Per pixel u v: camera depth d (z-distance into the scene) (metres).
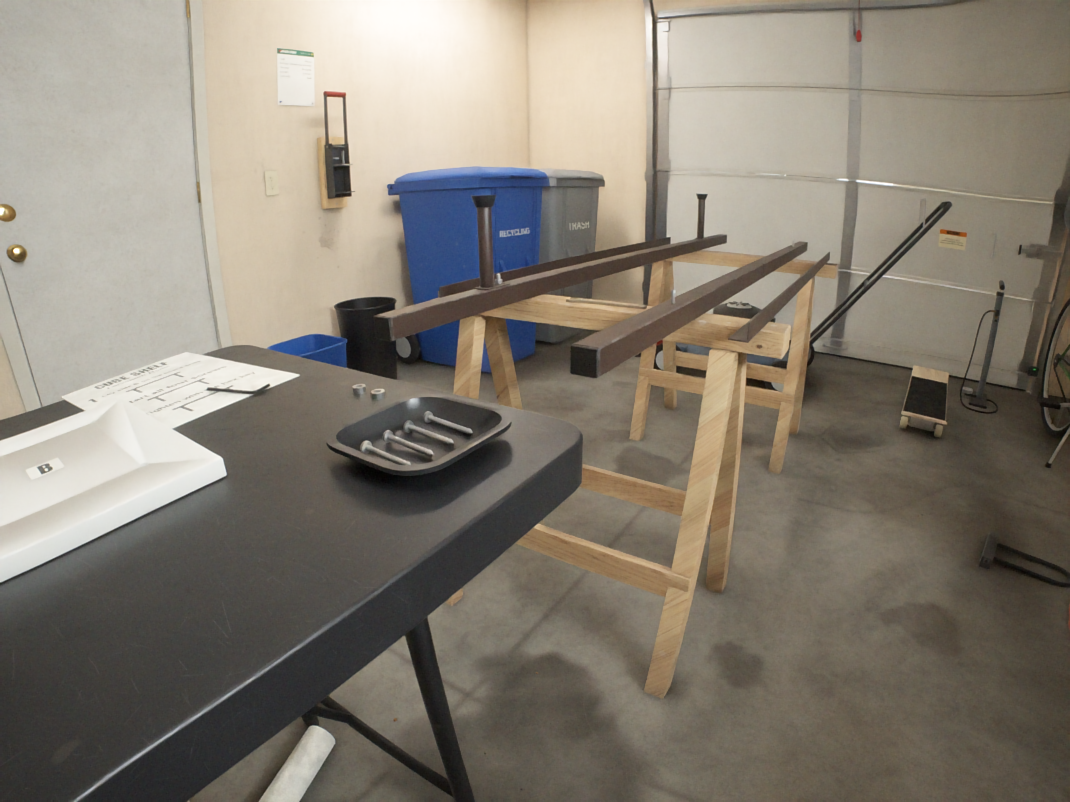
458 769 0.561
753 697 1.008
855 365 3.038
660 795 0.817
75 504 0.318
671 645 1.011
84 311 1.741
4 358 1.514
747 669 1.082
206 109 1.972
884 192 2.733
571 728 0.971
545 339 3.495
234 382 0.611
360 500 0.372
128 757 0.170
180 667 0.219
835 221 2.949
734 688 1.036
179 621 0.249
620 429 2.274
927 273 2.735
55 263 1.608
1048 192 2.226
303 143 2.431
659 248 1.692
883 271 2.188
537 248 3.069
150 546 0.308
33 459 0.379
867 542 1.468
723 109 3.081
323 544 0.323
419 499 0.374
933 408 2.125
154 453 0.398
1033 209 2.290
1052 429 1.963
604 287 3.984
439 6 2.897
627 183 3.632
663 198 3.486
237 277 2.310
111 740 0.176
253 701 0.222
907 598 1.222
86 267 1.714
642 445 2.131
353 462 0.425
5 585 0.256
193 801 0.750
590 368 0.659
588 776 0.865
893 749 0.828
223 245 2.215
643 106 3.386
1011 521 1.467
